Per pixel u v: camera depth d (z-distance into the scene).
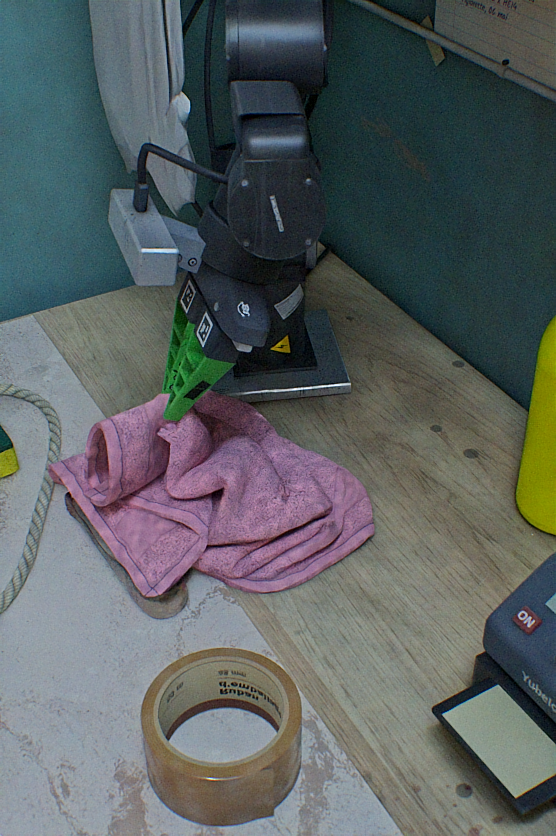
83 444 0.949
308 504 0.814
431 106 0.984
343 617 0.791
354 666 0.755
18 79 1.074
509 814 0.663
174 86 0.851
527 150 0.887
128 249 0.692
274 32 0.643
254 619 0.790
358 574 0.825
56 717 0.721
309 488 0.851
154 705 0.668
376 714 0.723
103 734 0.710
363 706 0.728
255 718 0.718
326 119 1.155
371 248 1.153
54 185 1.152
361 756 0.697
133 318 1.116
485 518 0.872
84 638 0.774
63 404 0.996
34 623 0.786
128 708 0.726
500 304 0.982
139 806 0.667
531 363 0.968
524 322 0.959
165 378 0.797
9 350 1.067
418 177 1.036
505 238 0.947
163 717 0.683
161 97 0.866
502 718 0.656
